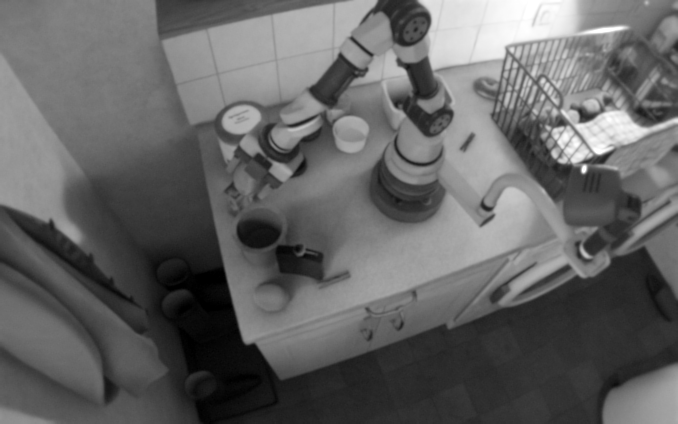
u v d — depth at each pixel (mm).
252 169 660
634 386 1432
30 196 775
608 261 1392
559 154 930
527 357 1708
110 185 1206
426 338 1750
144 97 998
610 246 1619
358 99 1191
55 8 719
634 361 1687
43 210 822
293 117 597
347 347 1364
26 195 759
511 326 1781
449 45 1199
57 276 494
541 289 1577
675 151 1152
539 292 1577
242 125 958
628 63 1316
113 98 962
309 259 829
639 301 1842
